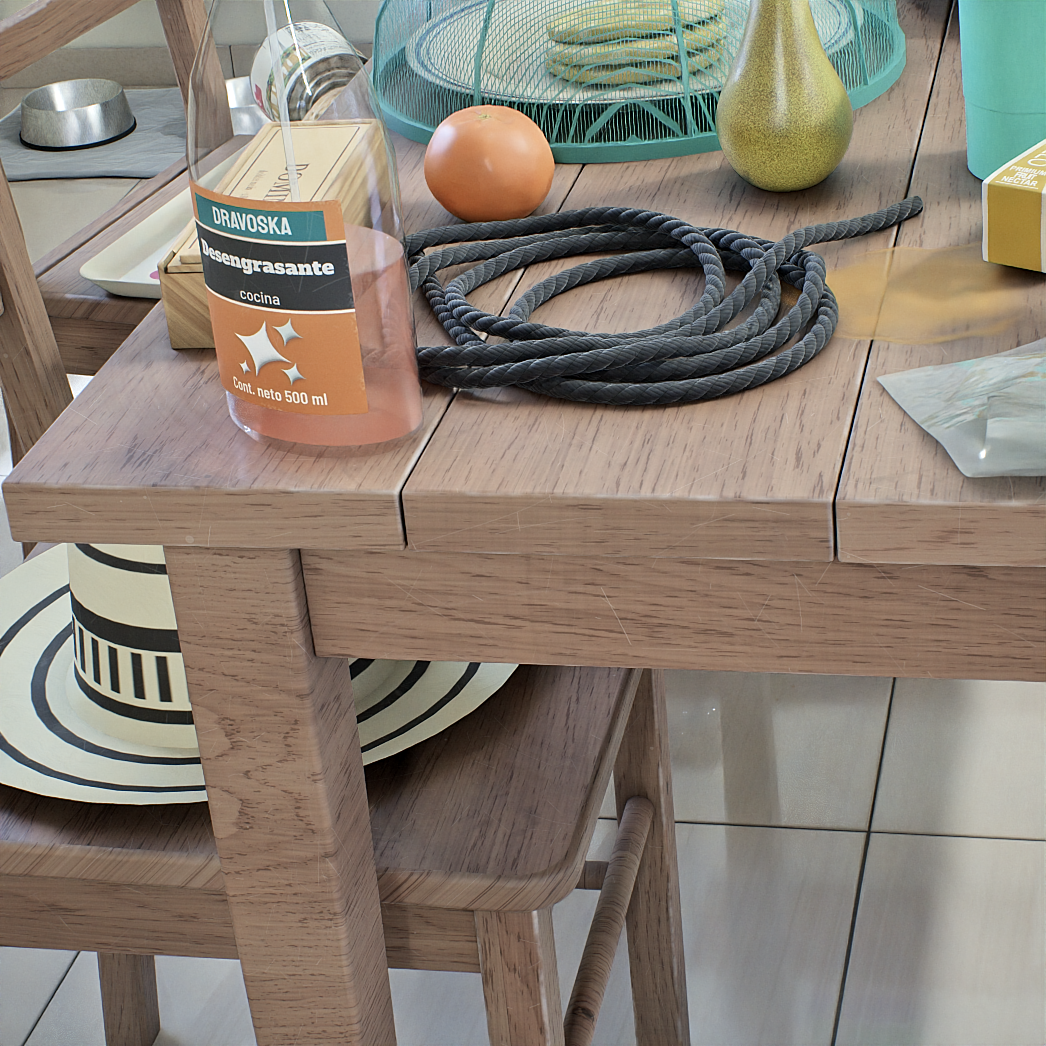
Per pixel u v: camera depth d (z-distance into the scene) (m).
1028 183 1.088
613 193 1.252
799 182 1.217
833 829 2.045
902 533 0.938
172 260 1.110
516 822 1.297
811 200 1.218
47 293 2.030
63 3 2.112
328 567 1.069
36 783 1.352
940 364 1.035
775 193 1.231
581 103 1.287
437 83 1.359
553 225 1.191
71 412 1.073
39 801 1.355
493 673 1.413
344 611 1.078
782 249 1.110
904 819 2.047
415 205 1.263
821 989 1.863
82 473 1.017
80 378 3.017
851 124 1.216
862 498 0.936
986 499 0.926
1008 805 2.051
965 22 1.190
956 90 1.345
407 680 1.432
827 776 2.112
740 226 1.196
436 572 1.059
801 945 1.912
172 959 1.969
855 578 1.017
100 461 1.026
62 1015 1.918
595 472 0.976
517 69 1.295
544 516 0.968
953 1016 1.822
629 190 1.254
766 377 1.029
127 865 1.307
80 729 1.417
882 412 1.000
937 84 1.357
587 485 0.966
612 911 1.556
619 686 1.408
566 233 1.185
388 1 1.386
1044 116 1.186
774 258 1.105
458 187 1.204
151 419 1.059
